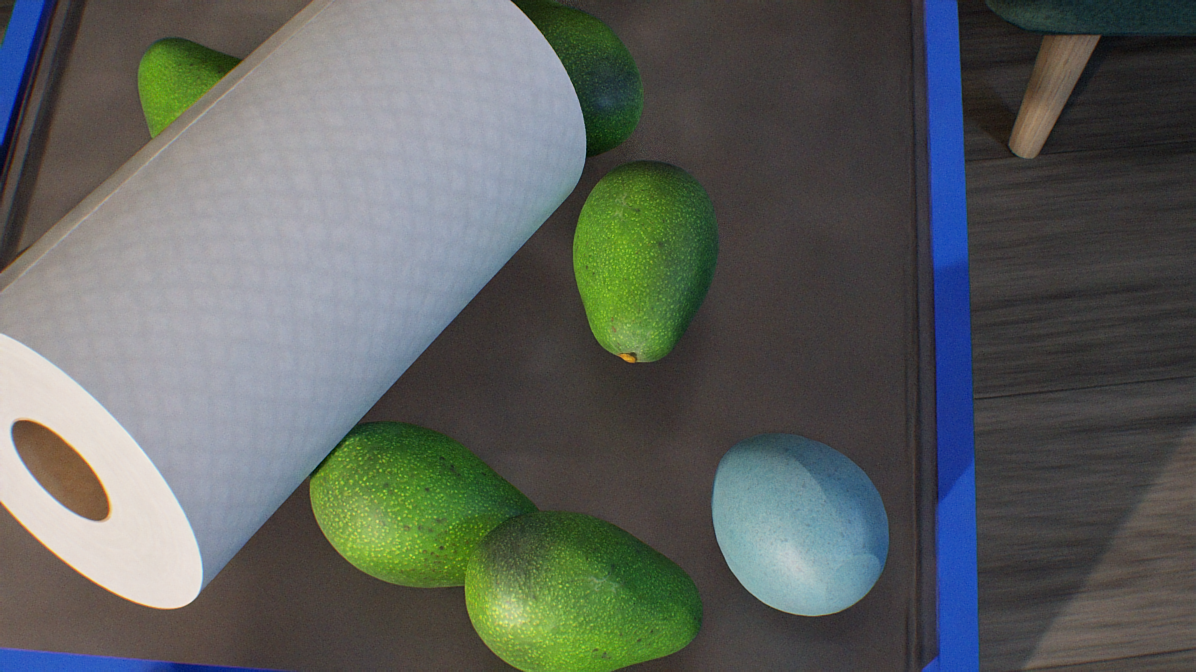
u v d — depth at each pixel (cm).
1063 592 116.8
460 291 73.3
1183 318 126.7
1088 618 115.8
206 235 65.5
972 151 134.1
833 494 70.1
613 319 75.7
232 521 65.3
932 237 82.2
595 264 76.9
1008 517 119.5
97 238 65.3
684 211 77.2
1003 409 123.5
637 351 76.0
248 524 66.5
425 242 70.4
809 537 69.5
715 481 73.5
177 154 68.2
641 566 70.1
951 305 79.9
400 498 70.8
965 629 72.5
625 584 69.2
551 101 75.0
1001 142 134.5
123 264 64.3
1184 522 119.0
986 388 124.3
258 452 65.3
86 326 62.6
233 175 67.2
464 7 73.8
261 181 67.3
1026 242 130.1
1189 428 122.4
